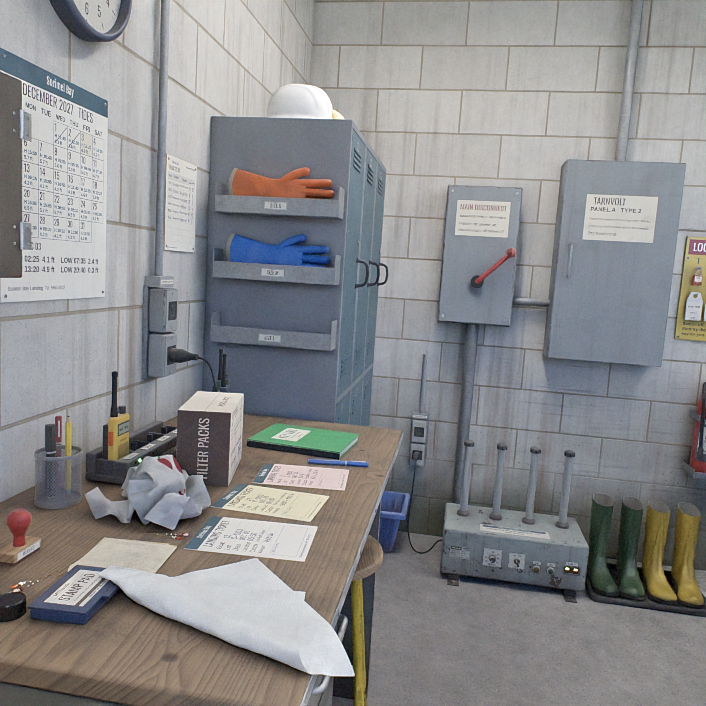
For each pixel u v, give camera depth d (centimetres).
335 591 92.2
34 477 127.1
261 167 196.7
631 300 283.5
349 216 199.0
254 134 196.0
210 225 201.6
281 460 152.5
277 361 202.8
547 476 315.1
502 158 302.1
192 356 168.0
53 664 71.9
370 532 192.2
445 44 300.8
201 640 78.2
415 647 229.3
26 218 117.9
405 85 306.0
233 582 92.7
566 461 285.0
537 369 310.2
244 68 222.9
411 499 307.9
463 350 315.3
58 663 72.2
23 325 120.2
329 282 188.7
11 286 115.5
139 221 159.8
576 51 291.5
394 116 308.5
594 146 294.7
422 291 315.5
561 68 293.4
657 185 276.5
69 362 135.5
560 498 315.2
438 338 316.7
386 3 303.3
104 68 139.4
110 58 141.4
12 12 110.8
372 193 243.1
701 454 287.8
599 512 286.1
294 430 173.7
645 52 286.7
